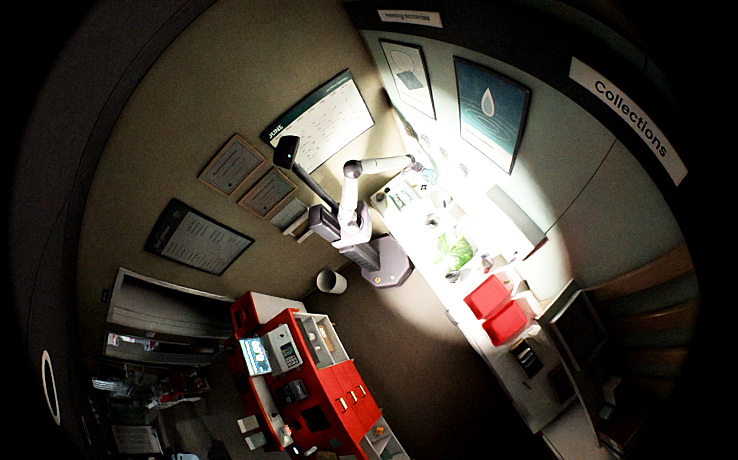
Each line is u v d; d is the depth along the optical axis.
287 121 0.992
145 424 2.474
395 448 1.400
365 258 1.783
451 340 1.840
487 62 0.379
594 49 0.091
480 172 0.827
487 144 0.643
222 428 2.404
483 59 0.381
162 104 0.569
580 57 0.133
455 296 1.194
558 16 0.110
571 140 0.304
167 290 1.952
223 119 0.810
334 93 0.990
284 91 0.868
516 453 1.028
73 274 0.527
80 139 0.181
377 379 1.970
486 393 1.493
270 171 1.164
